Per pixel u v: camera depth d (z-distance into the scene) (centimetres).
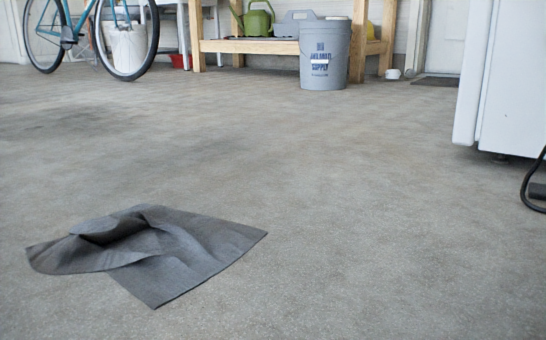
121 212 75.0
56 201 80.4
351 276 55.2
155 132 134.0
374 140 122.3
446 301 50.1
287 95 208.2
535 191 79.6
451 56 282.4
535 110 90.1
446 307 49.0
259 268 57.2
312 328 45.8
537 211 74.0
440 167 98.1
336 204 77.8
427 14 280.7
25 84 260.8
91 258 59.7
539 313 47.5
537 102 89.5
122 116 159.2
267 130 135.9
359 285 53.3
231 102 189.2
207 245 62.5
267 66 353.6
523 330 44.9
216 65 386.4
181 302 50.3
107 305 49.8
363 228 68.4
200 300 50.6
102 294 51.9
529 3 85.4
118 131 135.7
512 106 92.6
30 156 109.5
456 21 274.3
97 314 48.2
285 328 45.8
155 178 92.4
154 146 117.9
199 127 140.7
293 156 107.6
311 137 126.5
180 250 61.8
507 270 56.2
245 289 52.6
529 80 89.3
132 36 313.3
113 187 87.3
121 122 148.9
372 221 70.9
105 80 274.3
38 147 117.9
